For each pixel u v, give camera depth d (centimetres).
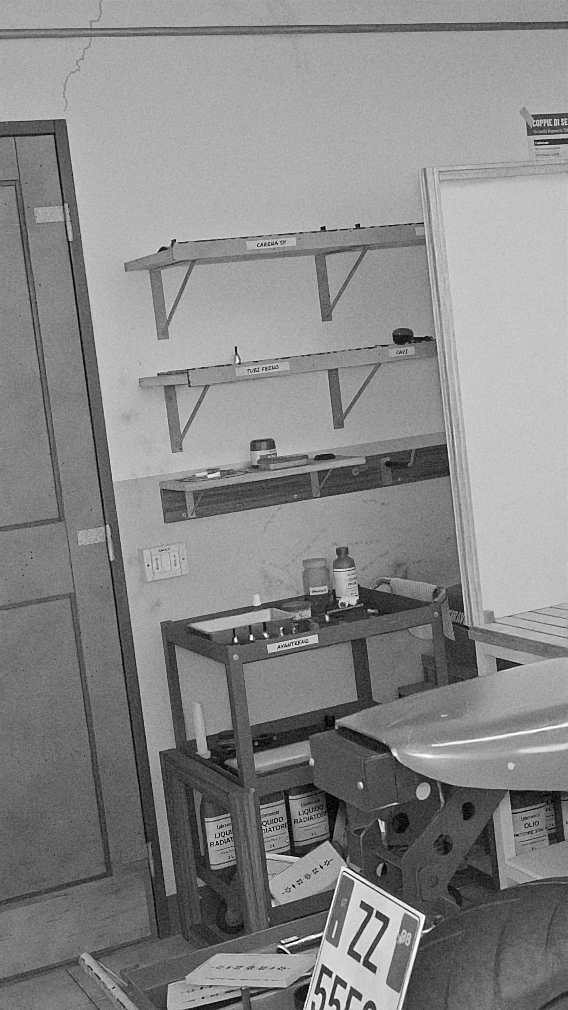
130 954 364.3
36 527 352.2
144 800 367.6
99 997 341.6
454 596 378.6
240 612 373.3
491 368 335.2
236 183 369.9
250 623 362.5
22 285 348.8
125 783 365.4
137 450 362.0
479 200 331.6
